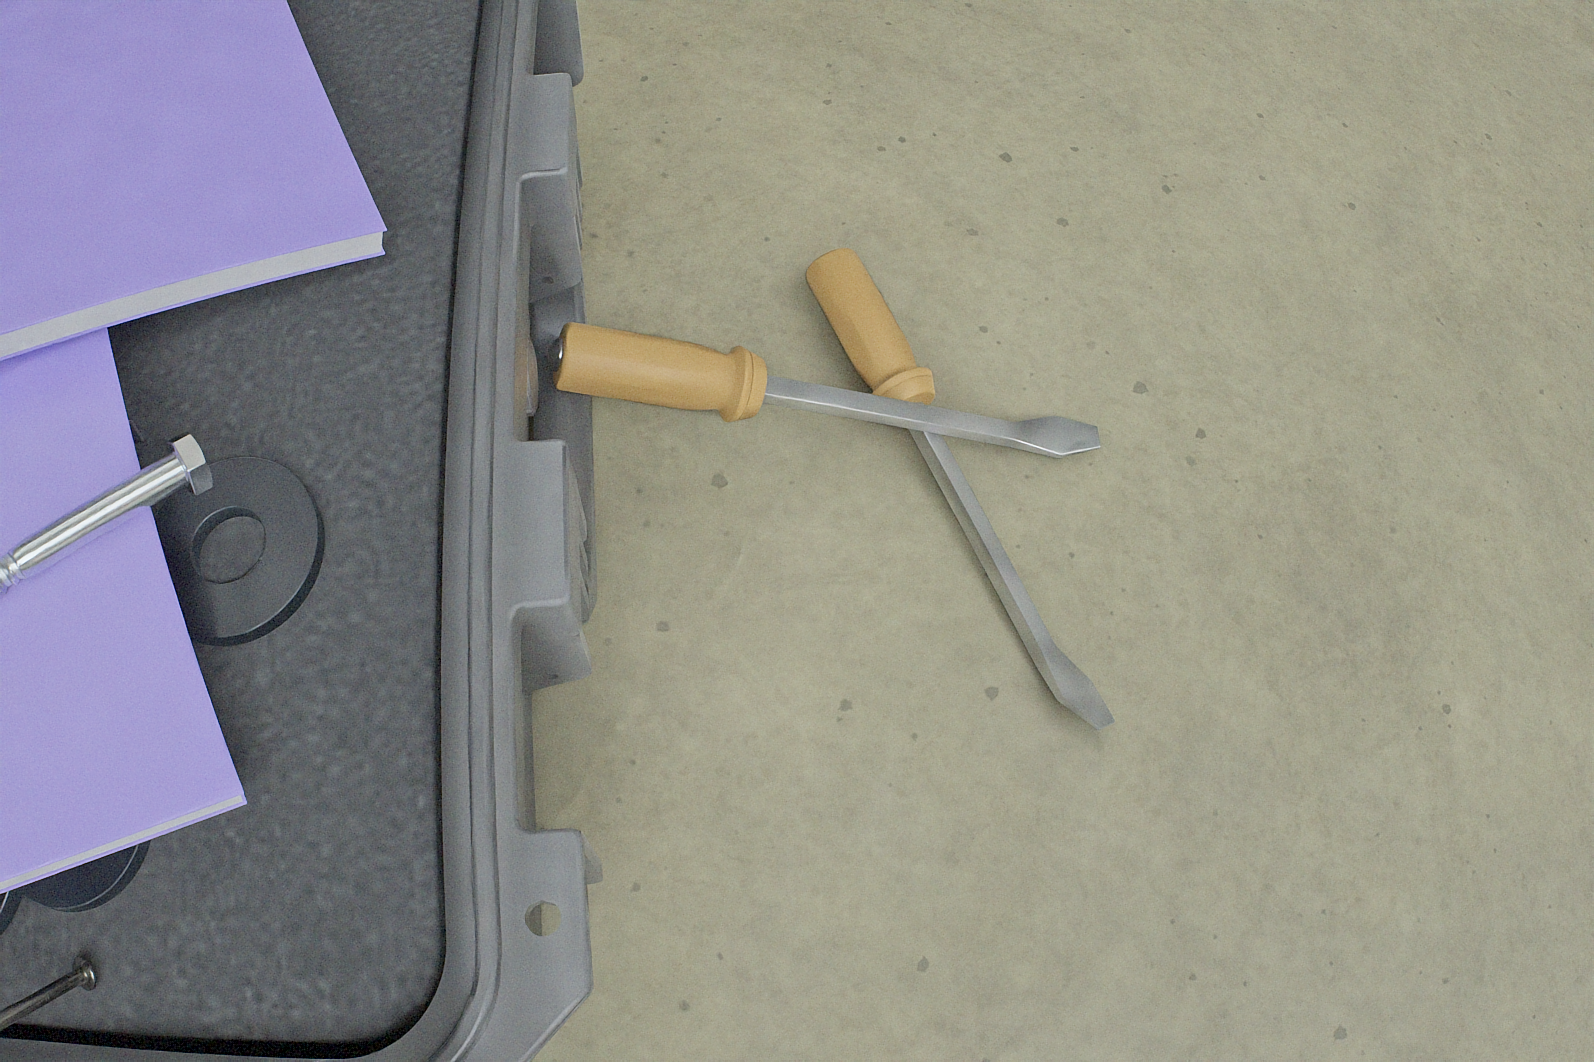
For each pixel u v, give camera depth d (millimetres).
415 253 318
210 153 286
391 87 346
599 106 506
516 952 232
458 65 351
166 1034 225
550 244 348
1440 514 442
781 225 481
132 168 275
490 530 269
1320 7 581
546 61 394
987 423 429
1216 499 437
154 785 226
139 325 304
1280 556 429
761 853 373
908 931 365
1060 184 501
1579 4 630
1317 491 442
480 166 319
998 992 357
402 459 290
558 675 309
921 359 456
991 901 370
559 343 368
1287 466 446
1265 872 377
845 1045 348
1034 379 455
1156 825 383
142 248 262
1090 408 451
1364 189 518
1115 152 512
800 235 479
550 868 240
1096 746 394
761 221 481
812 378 449
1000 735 394
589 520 369
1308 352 471
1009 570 410
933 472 423
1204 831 383
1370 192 517
